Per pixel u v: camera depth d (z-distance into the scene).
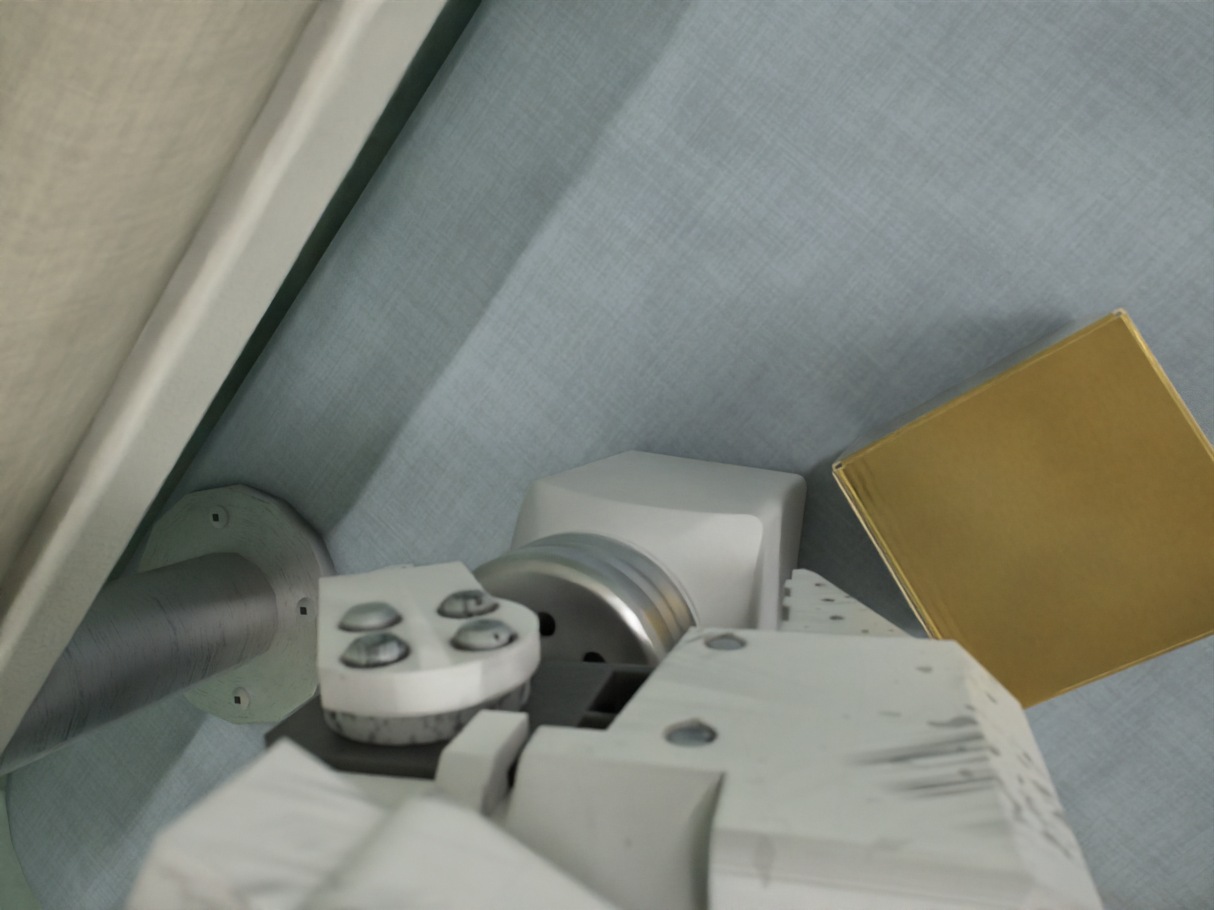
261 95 0.090
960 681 0.080
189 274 0.102
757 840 0.059
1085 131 0.182
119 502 0.116
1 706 0.128
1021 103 0.185
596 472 0.184
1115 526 0.143
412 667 0.079
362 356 0.246
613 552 0.139
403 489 0.247
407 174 0.236
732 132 0.206
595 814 0.067
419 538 0.247
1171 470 0.139
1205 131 0.175
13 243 0.083
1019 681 0.150
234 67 0.083
